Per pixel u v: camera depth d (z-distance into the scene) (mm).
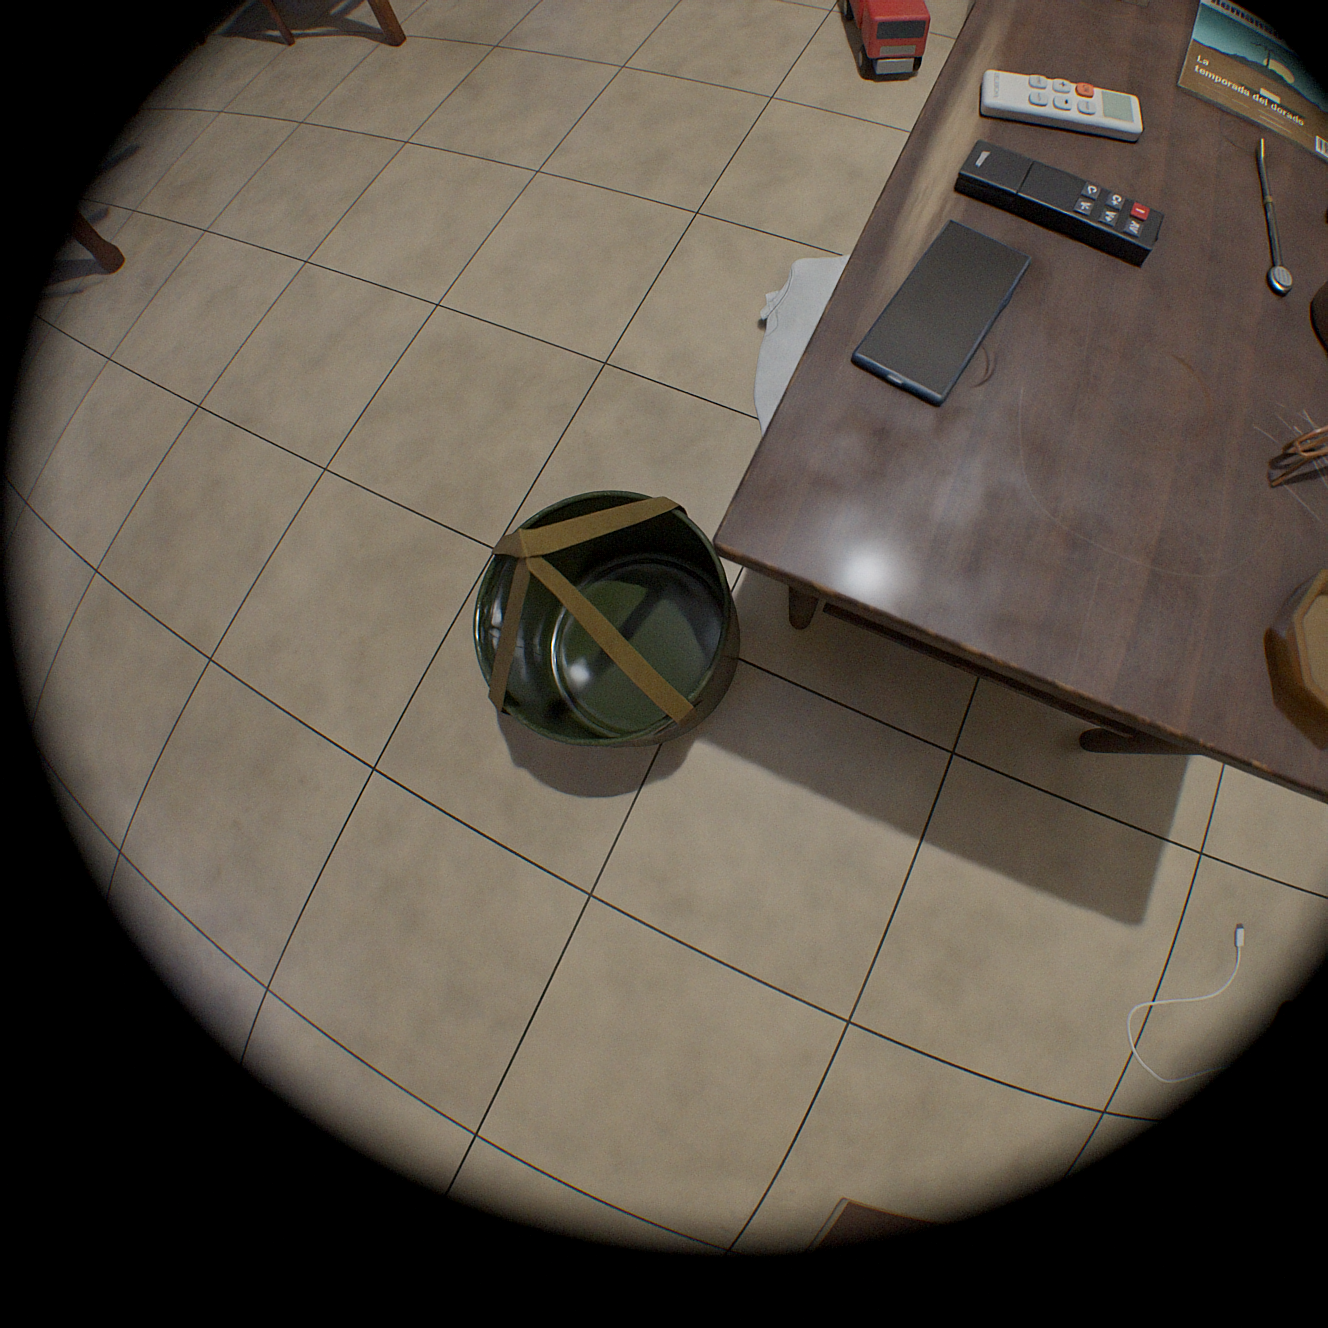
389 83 1273
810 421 447
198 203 1199
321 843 760
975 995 663
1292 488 408
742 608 832
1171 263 477
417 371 994
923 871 713
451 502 911
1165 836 703
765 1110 635
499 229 1086
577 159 1133
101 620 885
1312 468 412
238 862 755
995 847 716
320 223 1133
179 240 1164
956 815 731
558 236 1069
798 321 969
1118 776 731
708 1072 653
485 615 642
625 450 921
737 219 1056
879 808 740
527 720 589
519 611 469
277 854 757
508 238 1077
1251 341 449
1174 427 429
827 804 745
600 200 1092
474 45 1294
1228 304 461
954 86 558
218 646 859
